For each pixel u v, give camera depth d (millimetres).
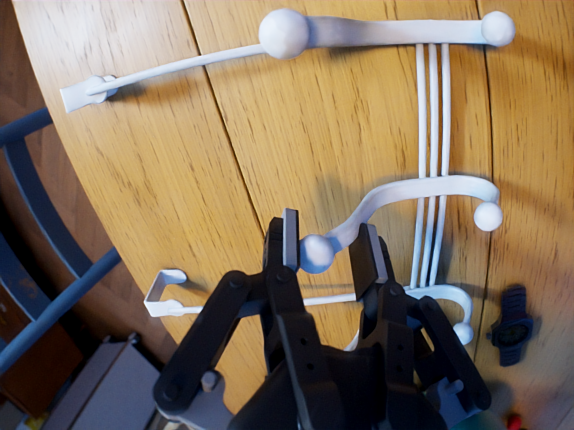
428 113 184
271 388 97
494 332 251
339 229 157
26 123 452
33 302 470
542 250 210
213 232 274
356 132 202
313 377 97
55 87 230
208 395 95
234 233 269
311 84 192
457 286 247
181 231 282
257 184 239
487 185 175
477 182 182
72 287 537
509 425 320
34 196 494
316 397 90
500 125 175
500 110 170
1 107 1182
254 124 215
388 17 160
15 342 420
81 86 176
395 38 150
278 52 105
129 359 1755
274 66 191
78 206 1388
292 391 97
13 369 1390
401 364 107
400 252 242
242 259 282
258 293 125
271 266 136
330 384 95
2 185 1489
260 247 270
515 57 150
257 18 176
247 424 86
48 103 241
